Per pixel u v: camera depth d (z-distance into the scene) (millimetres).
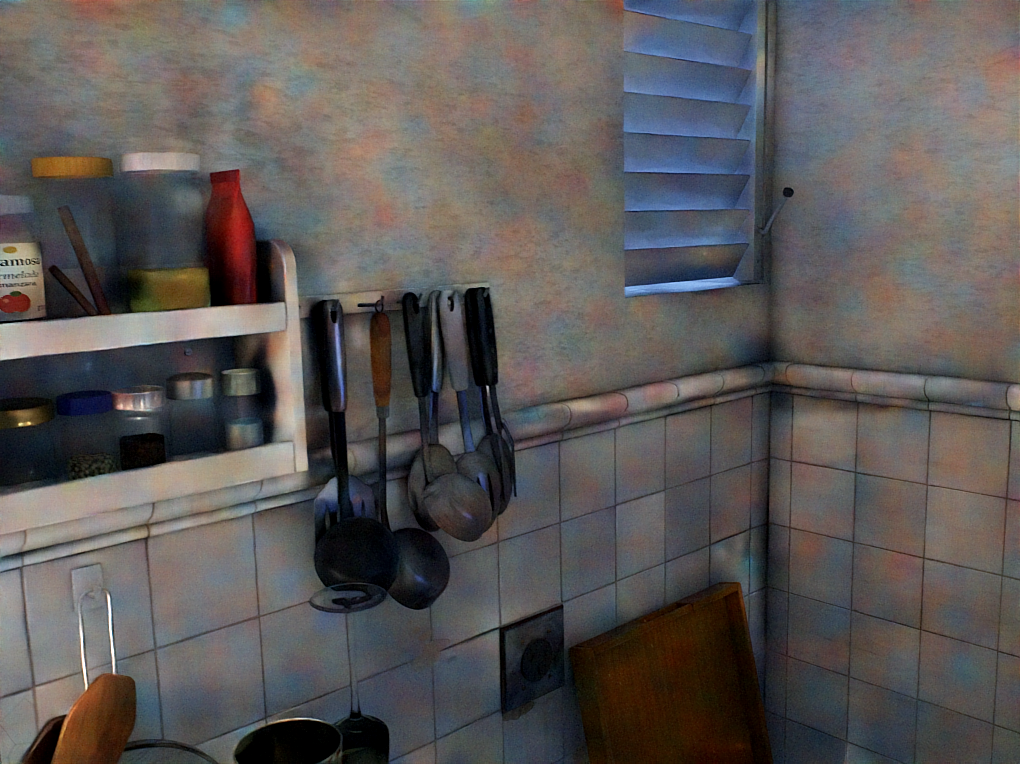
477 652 1243
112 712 704
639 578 1449
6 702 866
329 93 1029
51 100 847
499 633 1266
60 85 851
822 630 1619
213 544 984
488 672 1260
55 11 842
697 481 1521
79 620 886
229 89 955
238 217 877
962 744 1472
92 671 914
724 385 1506
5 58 820
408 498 1144
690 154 1480
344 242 1059
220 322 856
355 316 1078
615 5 1303
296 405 914
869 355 1508
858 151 1480
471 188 1170
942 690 1484
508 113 1197
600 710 1330
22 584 866
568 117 1266
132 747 930
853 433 1535
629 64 1361
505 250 1216
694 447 1507
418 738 1191
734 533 1604
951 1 1358
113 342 796
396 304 1110
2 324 740
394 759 1171
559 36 1241
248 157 975
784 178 1574
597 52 1290
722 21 1511
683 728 1476
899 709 1538
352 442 1089
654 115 1416
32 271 768
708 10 1476
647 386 1405
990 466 1392
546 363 1284
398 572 1041
